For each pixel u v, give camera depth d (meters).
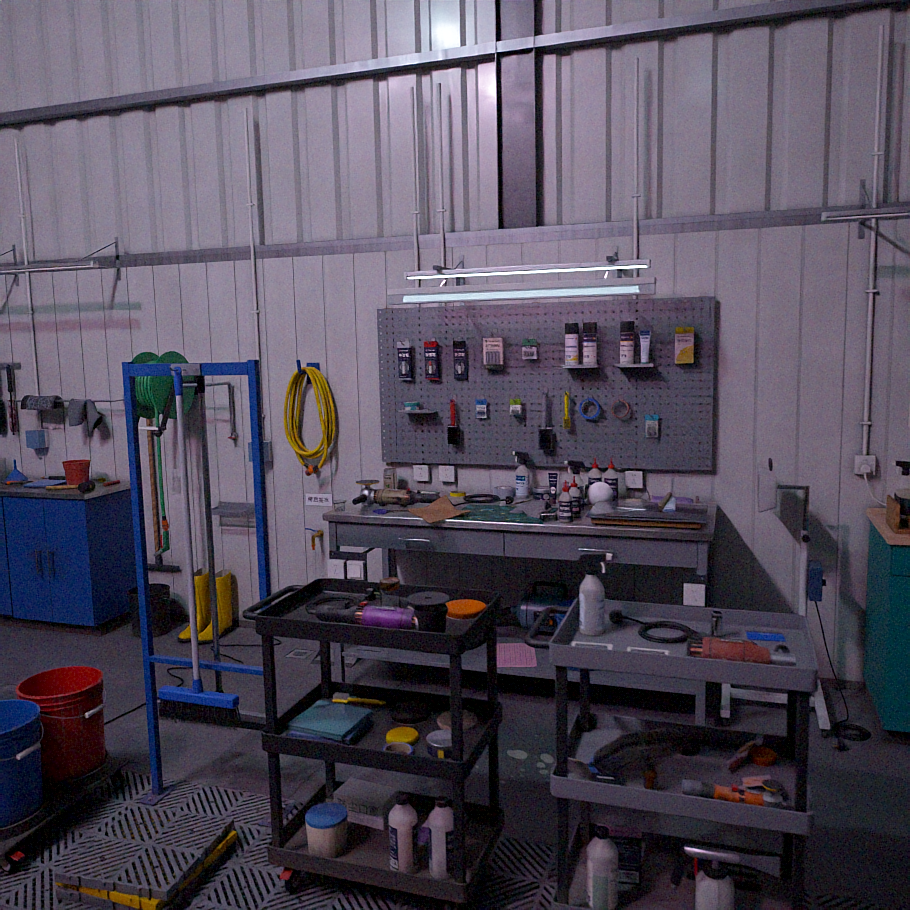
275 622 2.464
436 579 4.645
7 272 4.801
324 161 4.634
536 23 4.175
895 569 3.334
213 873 2.713
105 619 5.018
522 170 4.255
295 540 4.906
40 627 5.148
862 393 3.836
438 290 3.950
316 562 4.879
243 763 3.429
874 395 3.821
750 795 2.127
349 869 2.489
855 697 3.924
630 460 4.168
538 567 4.444
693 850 2.252
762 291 3.919
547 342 4.229
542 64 4.190
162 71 4.892
